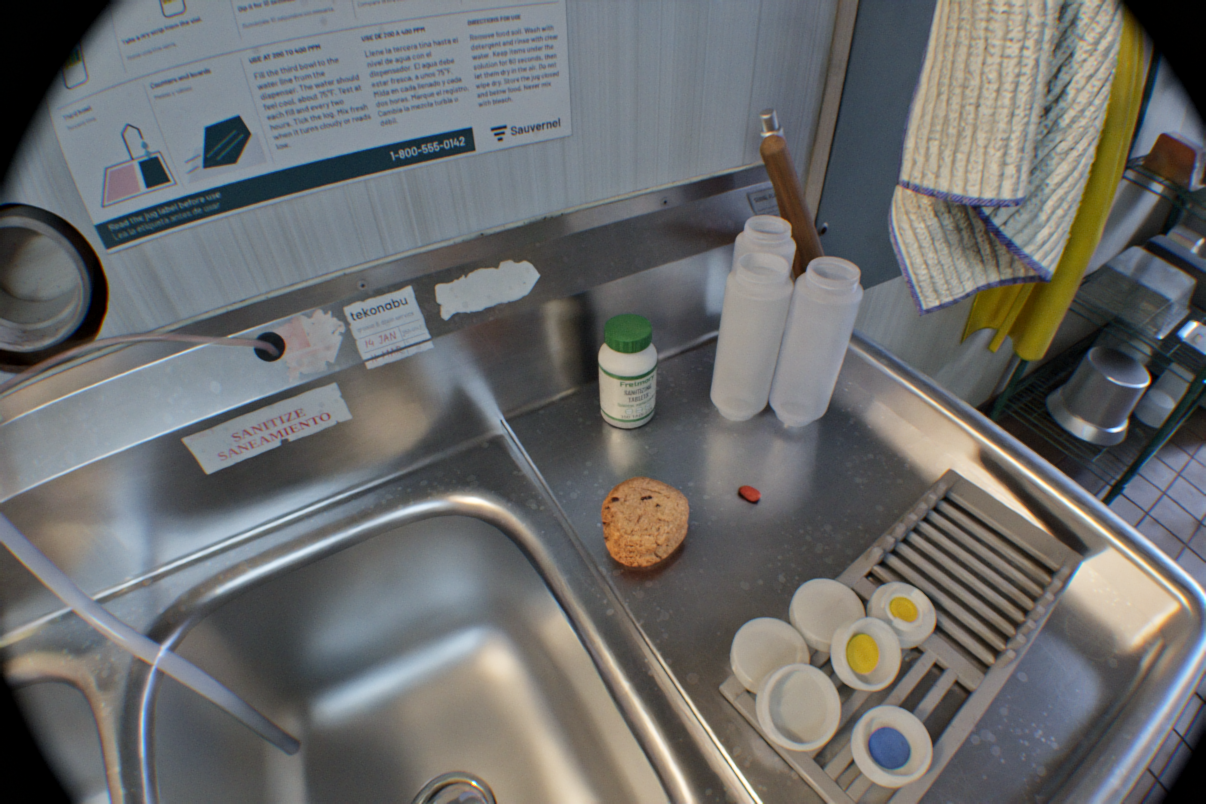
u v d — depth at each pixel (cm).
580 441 66.2
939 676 45.9
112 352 45.5
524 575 64.3
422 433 64.2
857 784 39.2
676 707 47.1
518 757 70.3
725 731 43.5
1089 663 45.7
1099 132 27.2
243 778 58.1
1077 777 36.5
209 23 36.1
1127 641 46.8
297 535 59.8
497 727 73.0
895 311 114.3
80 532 48.6
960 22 25.3
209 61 37.7
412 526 64.2
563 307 63.7
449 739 71.9
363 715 72.8
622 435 66.8
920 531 56.6
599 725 60.0
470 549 68.7
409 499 63.5
